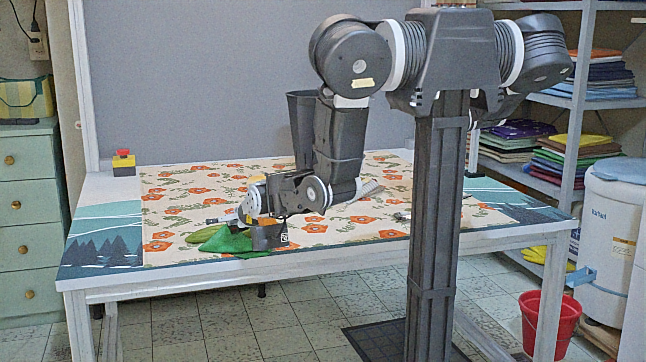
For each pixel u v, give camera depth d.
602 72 2.352
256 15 1.945
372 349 2.200
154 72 1.899
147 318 2.435
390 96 0.903
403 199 1.619
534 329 2.091
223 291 2.674
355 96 0.823
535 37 0.877
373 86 0.823
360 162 0.909
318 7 1.999
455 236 0.940
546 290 1.546
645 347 1.766
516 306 2.544
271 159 2.058
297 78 2.045
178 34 1.889
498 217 1.478
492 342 1.857
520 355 2.178
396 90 0.885
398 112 2.195
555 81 0.922
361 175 1.858
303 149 1.787
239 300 2.591
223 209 1.533
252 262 1.234
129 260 1.217
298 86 2.054
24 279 2.278
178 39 1.893
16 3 2.384
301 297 2.620
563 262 1.505
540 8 2.432
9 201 2.184
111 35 1.830
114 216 1.480
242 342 2.261
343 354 2.183
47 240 2.263
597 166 2.135
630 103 2.340
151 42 1.871
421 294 0.953
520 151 2.894
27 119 2.219
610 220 2.052
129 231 1.379
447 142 0.889
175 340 2.272
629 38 2.515
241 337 2.295
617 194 2.006
